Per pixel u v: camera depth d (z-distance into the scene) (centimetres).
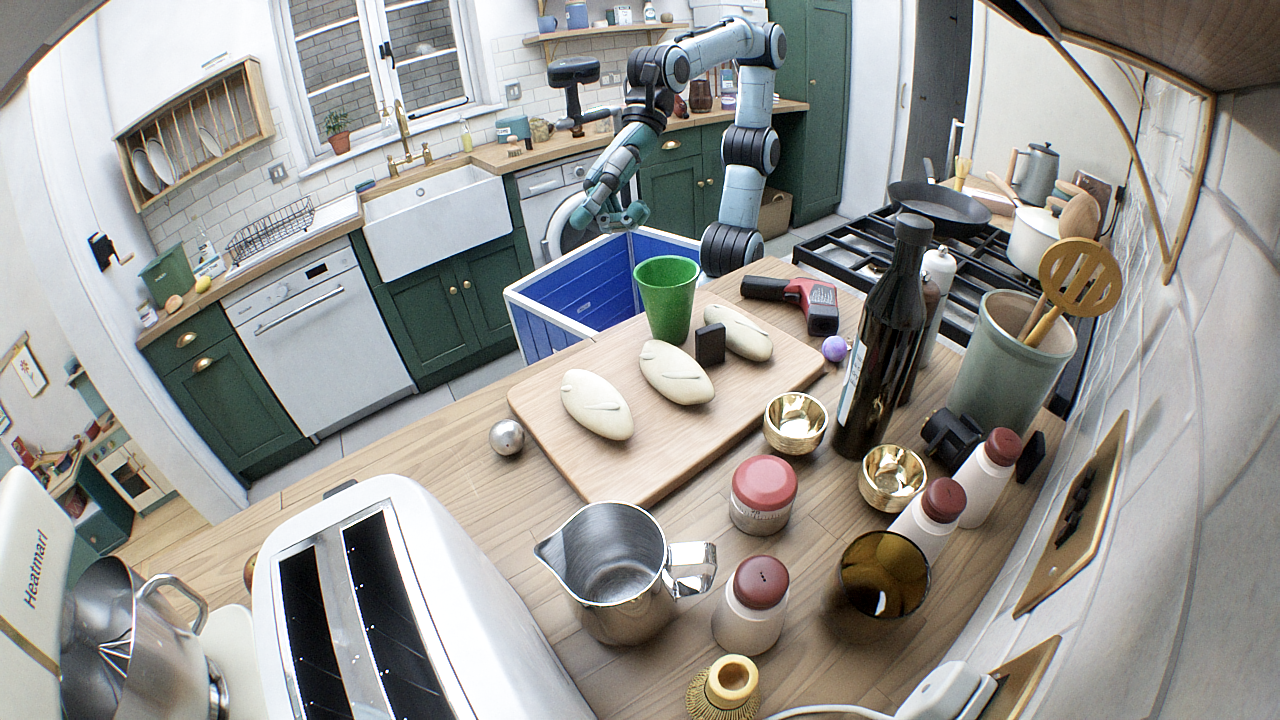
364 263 151.1
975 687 13.0
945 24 248.1
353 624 18.0
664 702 29.5
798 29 220.3
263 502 45.6
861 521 40.6
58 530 10.6
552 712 17.4
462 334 192.9
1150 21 7.0
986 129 118.0
